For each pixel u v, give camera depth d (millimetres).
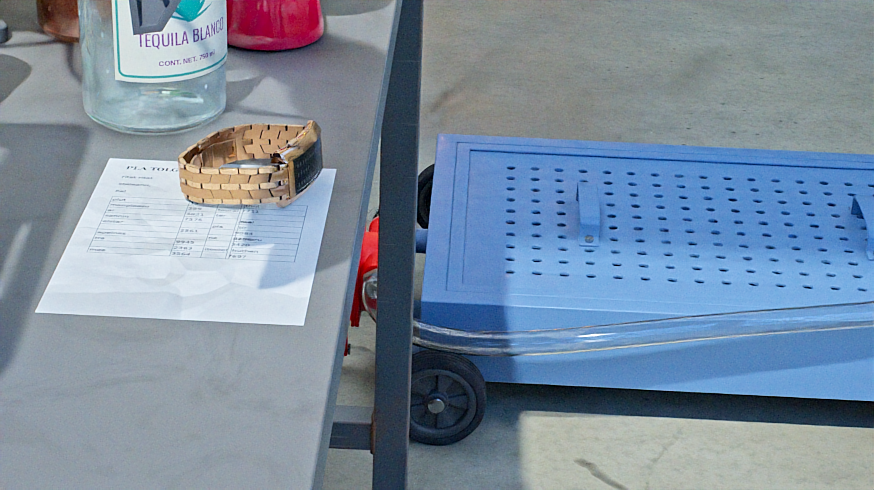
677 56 3591
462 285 2303
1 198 966
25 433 764
